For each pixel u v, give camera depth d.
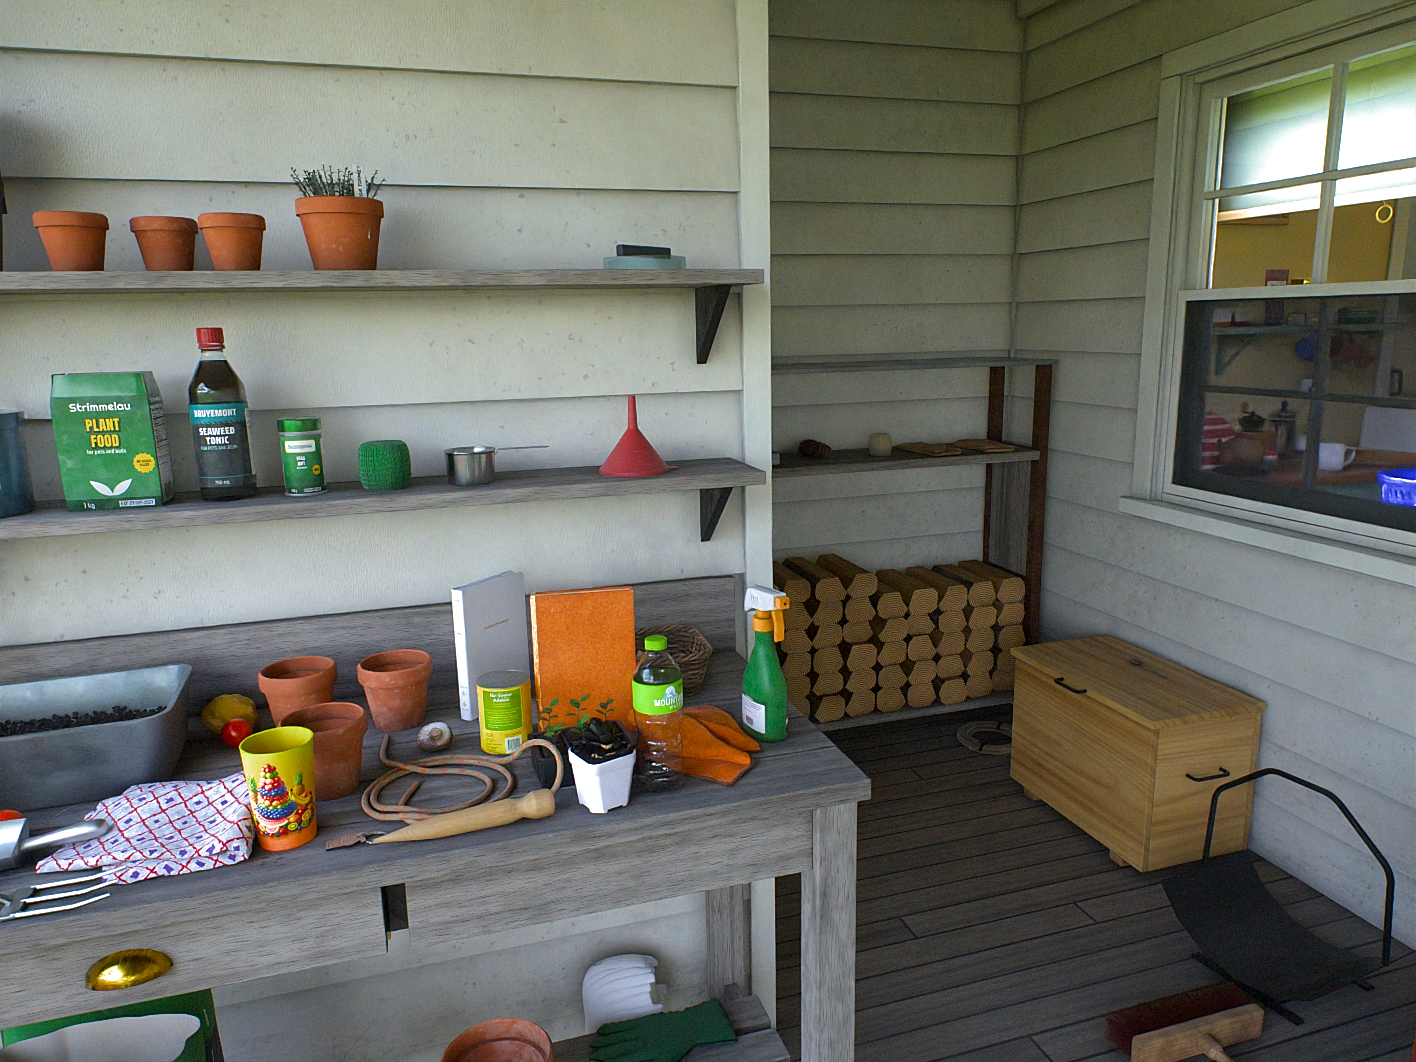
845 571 3.269
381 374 1.567
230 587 1.561
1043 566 3.542
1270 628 2.621
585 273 1.438
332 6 1.452
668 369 1.707
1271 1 2.452
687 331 1.711
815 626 3.242
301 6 1.439
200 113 1.428
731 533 1.806
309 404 1.539
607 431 1.703
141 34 1.382
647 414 1.721
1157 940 2.343
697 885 1.286
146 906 1.045
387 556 1.629
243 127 1.446
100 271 1.254
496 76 1.546
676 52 1.609
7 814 1.162
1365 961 2.156
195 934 1.096
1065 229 3.274
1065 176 3.253
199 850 1.108
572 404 1.680
